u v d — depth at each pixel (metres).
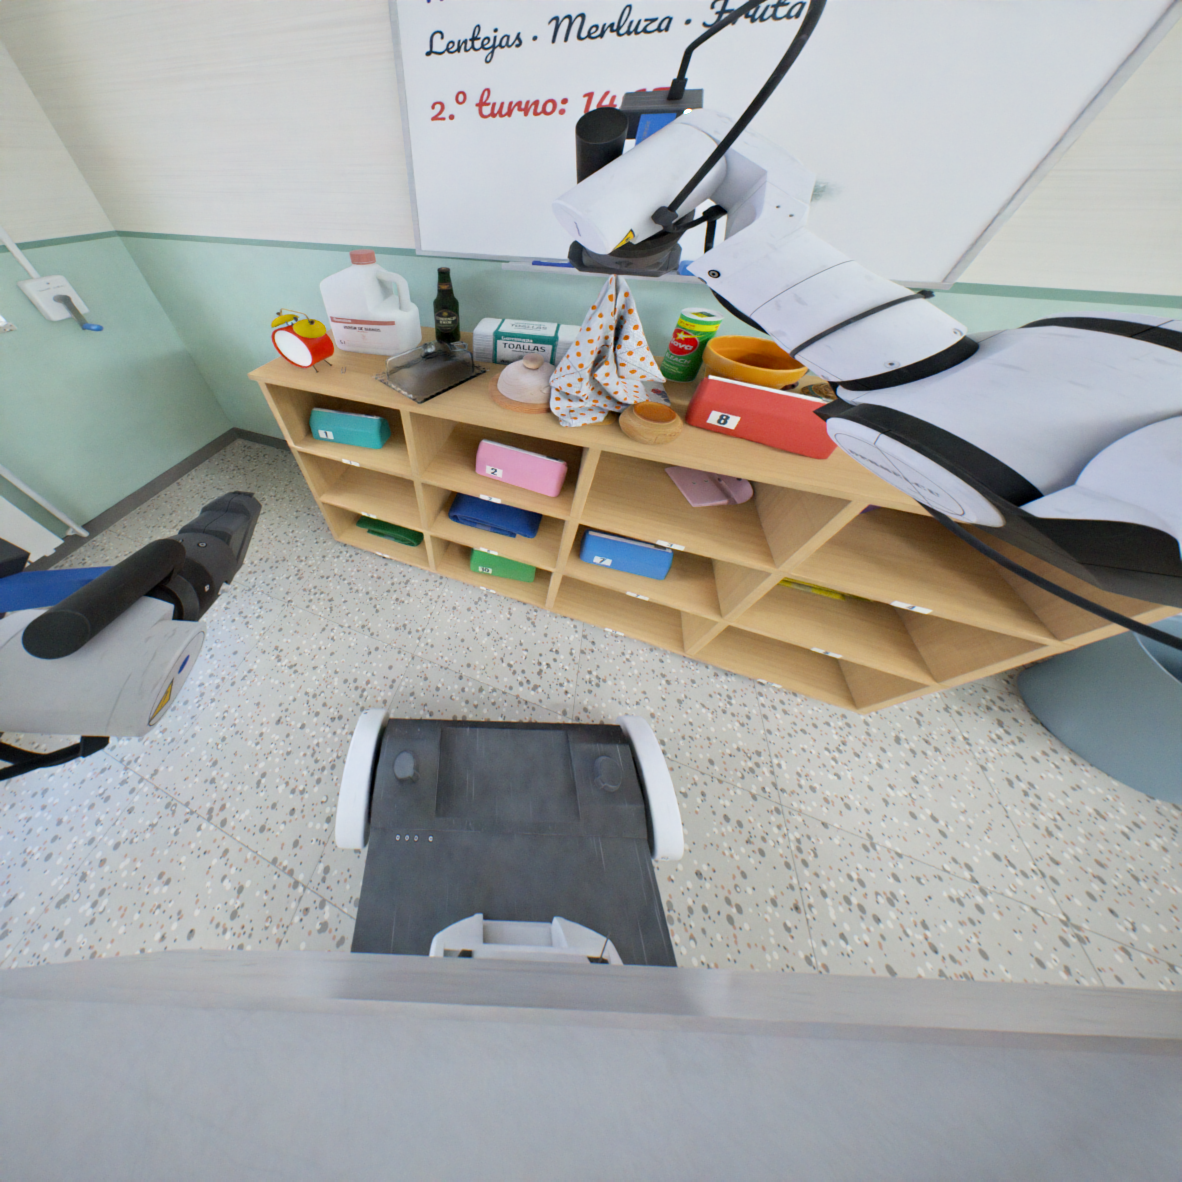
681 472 0.834
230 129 0.866
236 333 1.331
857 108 0.524
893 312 0.206
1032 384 0.172
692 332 0.682
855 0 0.470
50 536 1.117
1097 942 0.627
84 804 0.773
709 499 0.764
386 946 0.555
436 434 0.879
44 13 0.842
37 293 1.041
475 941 0.388
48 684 0.222
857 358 0.216
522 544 0.952
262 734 0.866
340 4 0.656
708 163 0.227
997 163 0.513
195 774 0.810
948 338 0.200
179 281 1.258
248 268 1.117
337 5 0.659
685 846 0.718
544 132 0.659
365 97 0.733
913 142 0.526
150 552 0.294
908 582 0.624
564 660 0.989
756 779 0.795
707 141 0.243
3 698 0.216
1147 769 0.742
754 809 0.759
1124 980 0.598
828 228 0.613
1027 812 0.752
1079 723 0.810
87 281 1.171
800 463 0.547
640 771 0.701
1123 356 0.163
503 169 0.716
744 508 0.761
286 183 0.904
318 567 1.224
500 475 0.812
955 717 0.881
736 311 0.325
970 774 0.799
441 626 1.065
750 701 0.910
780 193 0.229
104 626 0.237
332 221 0.926
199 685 0.949
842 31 0.487
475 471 0.859
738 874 0.690
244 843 0.726
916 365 0.206
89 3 0.796
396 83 0.702
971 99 0.487
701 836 0.729
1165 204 0.498
